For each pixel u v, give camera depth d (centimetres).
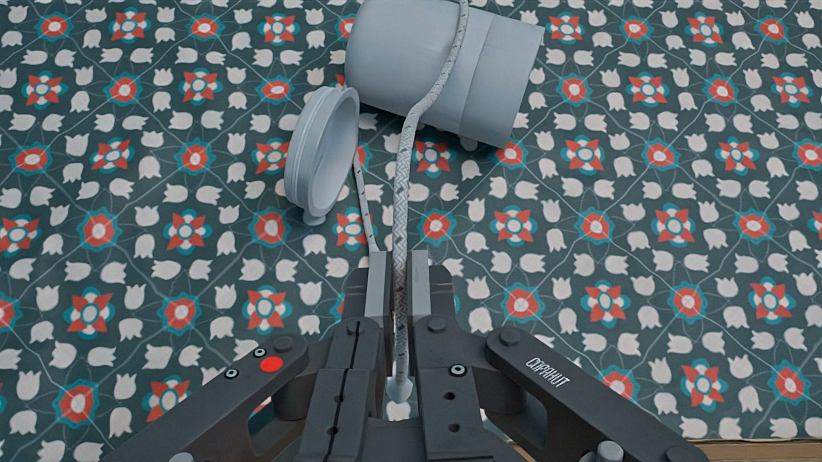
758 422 36.0
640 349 37.2
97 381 35.5
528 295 38.2
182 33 43.9
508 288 38.3
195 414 14.1
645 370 36.8
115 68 42.9
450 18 36.2
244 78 42.9
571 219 40.1
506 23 36.5
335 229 39.3
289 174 34.1
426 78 36.3
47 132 41.0
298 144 33.4
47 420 34.7
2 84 42.2
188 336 36.5
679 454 12.5
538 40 35.8
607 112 43.1
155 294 37.4
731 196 41.1
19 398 34.9
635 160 41.8
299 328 36.9
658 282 38.8
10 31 43.7
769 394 36.5
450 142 41.7
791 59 45.2
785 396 36.5
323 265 38.4
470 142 41.8
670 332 37.7
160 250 38.4
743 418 36.0
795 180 41.7
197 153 40.8
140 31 43.8
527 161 41.2
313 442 12.6
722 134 42.7
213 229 38.9
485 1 46.1
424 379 14.1
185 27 44.3
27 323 36.5
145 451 13.2
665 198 40.9
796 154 42.4
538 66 44.1
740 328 37.9
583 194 40.8
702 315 38.1
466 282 38.3
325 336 36.6
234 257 38.0
